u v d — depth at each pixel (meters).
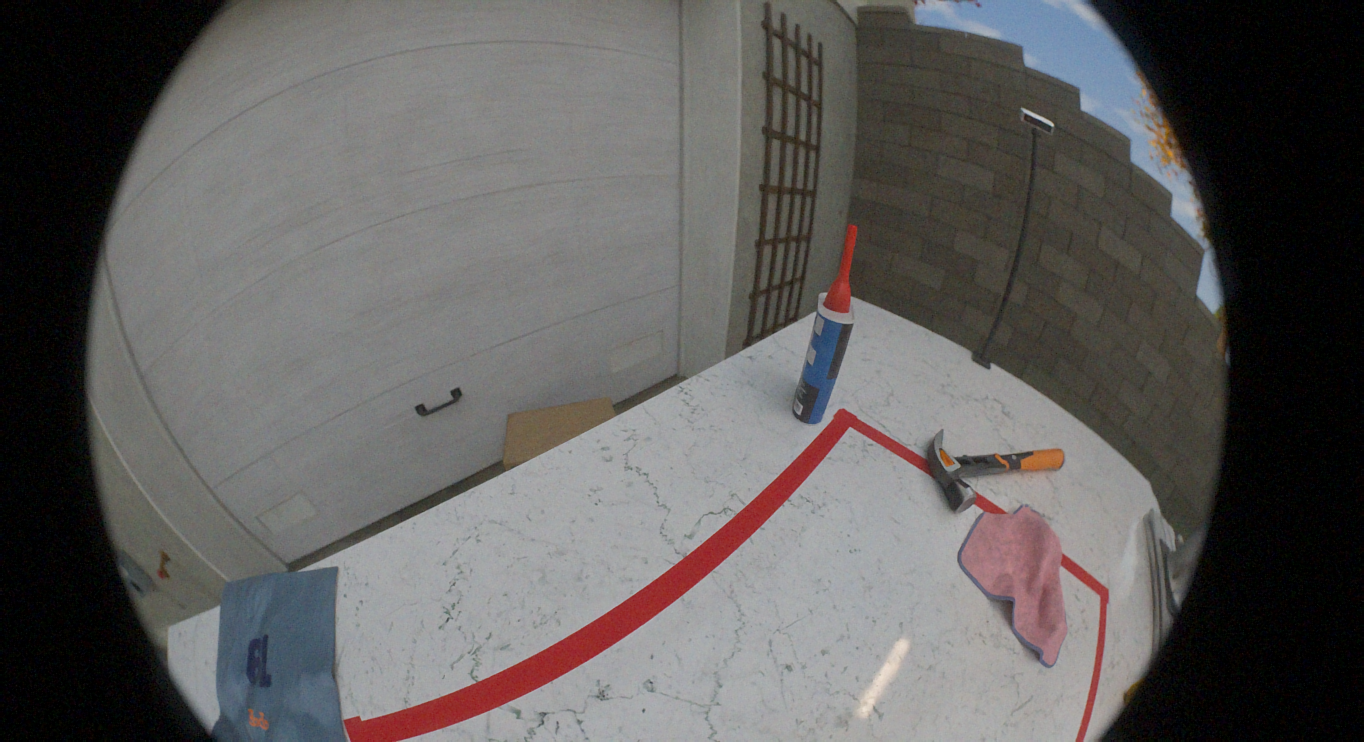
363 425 0.827
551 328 1.207
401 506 1.036
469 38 0.496
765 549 0.288
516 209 0.913
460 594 0.236
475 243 0.876
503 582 0.255
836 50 1.071
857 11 0.948
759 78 0.915
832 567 0.262
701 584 0.263
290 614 0.134
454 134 0.658
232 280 0.335
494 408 1.184
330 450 0.750
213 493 0.340
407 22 0.341
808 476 0.361
